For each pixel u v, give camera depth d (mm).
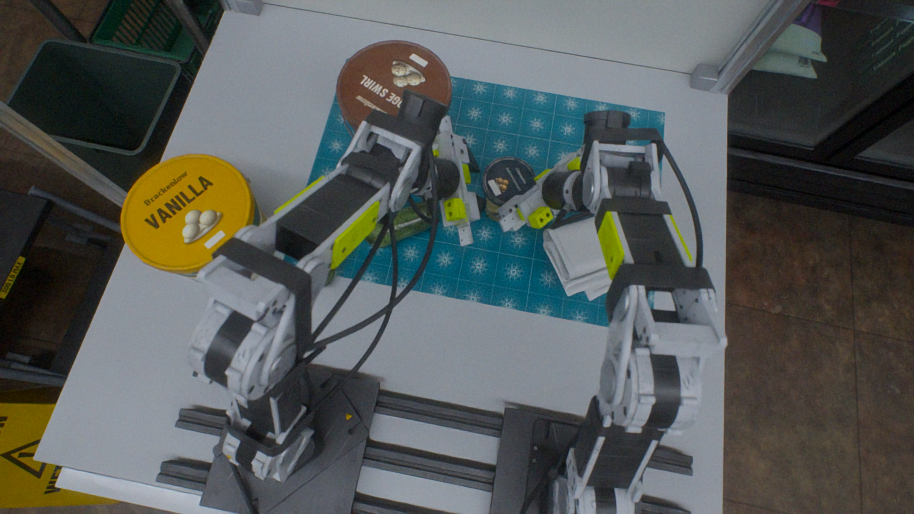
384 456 765
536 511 730
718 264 908
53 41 1218
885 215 1692
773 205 1753
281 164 956
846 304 1642
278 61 1032
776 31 860
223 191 750
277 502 728
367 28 1064
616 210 528
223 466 742
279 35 1054
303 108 997
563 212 700
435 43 1055
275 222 460
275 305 403
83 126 1365
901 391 1555
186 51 1620
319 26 1063
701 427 816
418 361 842
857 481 1469
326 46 1047
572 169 762
